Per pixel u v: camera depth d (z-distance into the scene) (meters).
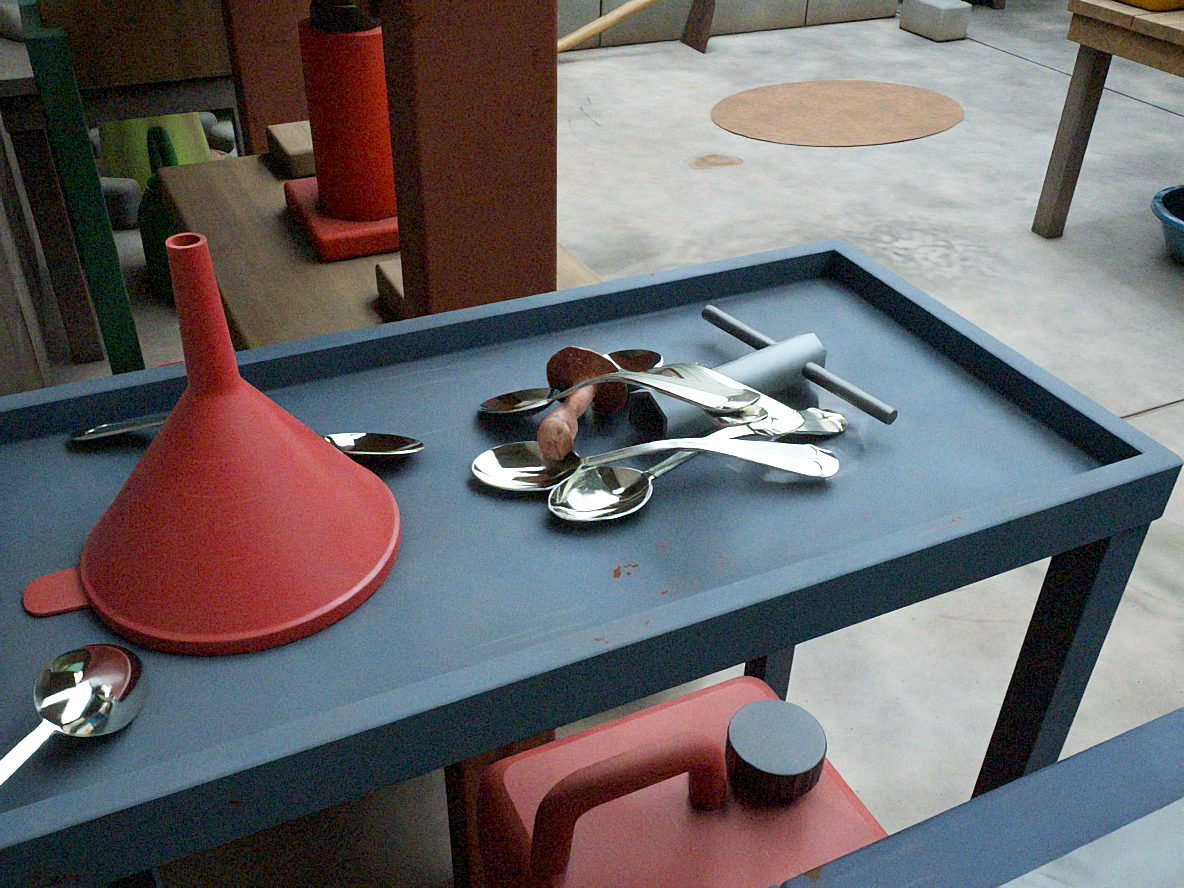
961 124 2.836
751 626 0.378
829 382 0.496
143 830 0.306
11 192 1.799
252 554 0.370
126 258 2.074
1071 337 1.897
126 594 0.373
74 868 0.302
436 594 0.397
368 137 0.800
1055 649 0.502
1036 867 0.404
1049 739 0.535
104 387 0.474
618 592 0.400
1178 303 2.014
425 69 0.538
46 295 1.943
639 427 0.480
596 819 0.634
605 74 3.135
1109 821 0.422
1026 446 0.484
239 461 0.370
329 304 0.769
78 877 0.305
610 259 2.117
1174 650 1.274
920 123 2.828
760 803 0.644
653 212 2.312
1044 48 3.476
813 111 2.892
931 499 0.451
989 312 1.968
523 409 0.469
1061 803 0.428
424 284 0.603
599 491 0.446
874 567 0.391
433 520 0.432
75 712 0.326
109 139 2.228
